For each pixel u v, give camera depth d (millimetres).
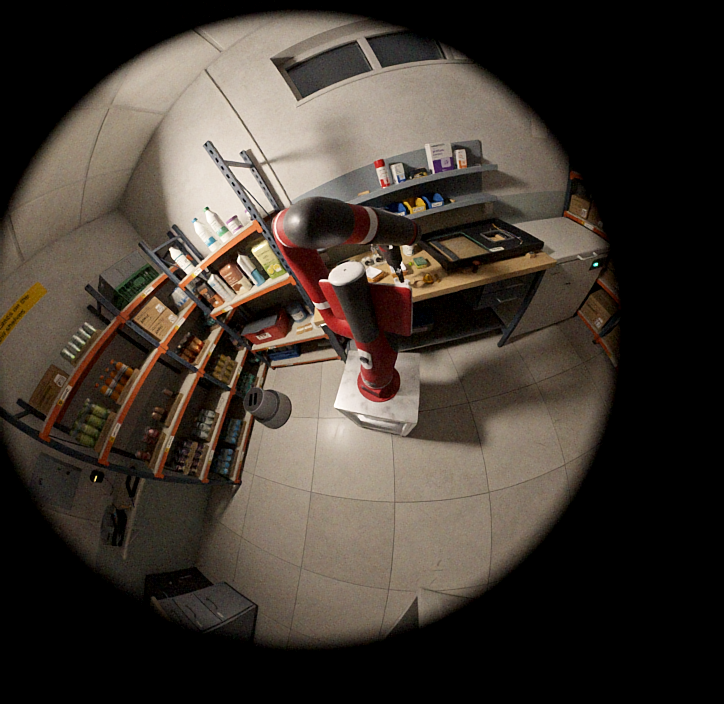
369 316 362
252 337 1675
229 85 368
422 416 989
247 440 1570
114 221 929
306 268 456
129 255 882
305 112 530
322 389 1593
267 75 340
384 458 937
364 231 285
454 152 468
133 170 694
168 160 708
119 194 792
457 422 819
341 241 287
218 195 969
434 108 340
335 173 812
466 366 1001
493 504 354
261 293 1141
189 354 1378
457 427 799
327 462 1104
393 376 658
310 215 235
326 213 234
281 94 443
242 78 341
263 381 2066
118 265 803
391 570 377
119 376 792
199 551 762
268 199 958
